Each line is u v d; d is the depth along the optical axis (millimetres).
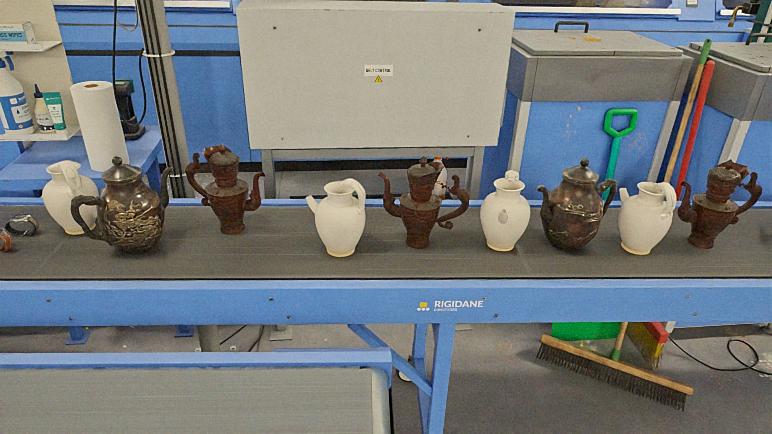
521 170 2251
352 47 1838
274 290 1354
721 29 3875
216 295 1353
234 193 1505
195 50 3519
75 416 1032
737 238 1649
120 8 3369
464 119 2013
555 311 1431
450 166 4189
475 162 2173
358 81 1897
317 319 1407
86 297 1338
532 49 2039
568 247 1536
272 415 1048
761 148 2040
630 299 1423
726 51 2107
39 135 1804
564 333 2476
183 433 1006
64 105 1904
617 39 2262
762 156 2058
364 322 1419
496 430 2039
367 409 1068
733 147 2009
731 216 1521
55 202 1468
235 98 3692
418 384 1557
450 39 1862
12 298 1329
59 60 1830
